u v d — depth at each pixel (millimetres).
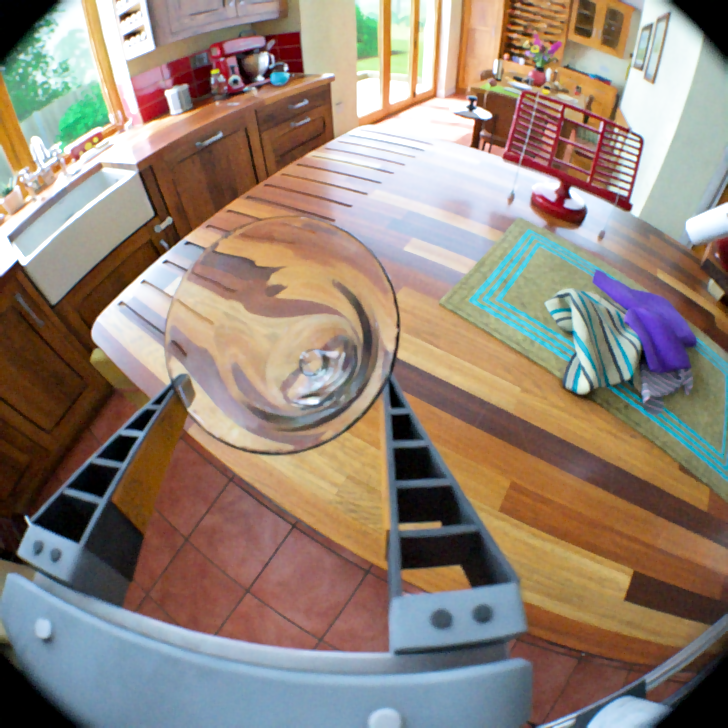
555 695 713
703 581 251
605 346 456
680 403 411
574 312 473
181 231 1401
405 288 550
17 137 854
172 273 593
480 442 405
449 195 719
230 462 395
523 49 3558
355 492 376
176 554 1076
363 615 980
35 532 61
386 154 848
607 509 342
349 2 1830
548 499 359
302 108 1628
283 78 1435
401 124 3318
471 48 3670
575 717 182
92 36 856
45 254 839
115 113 1315
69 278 978
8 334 804
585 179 2138
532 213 690
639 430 393
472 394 443
